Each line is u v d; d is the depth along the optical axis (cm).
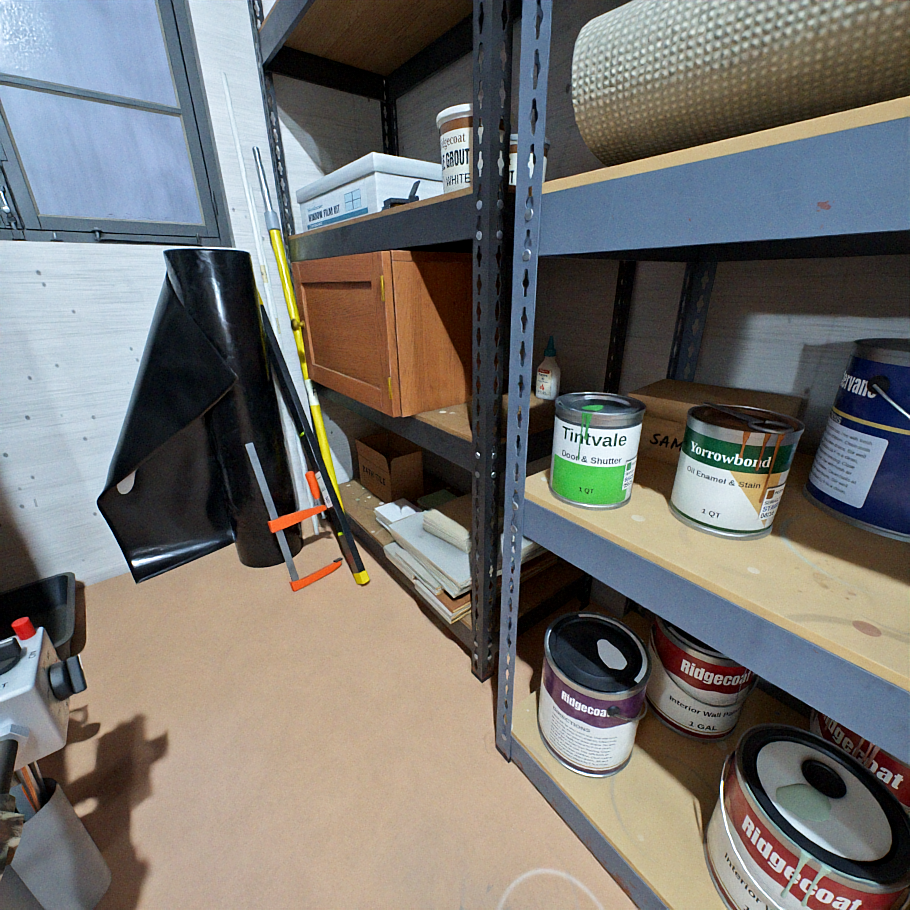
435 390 90.2
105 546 126.5
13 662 45.1
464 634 95.8
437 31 104.1
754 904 50.3
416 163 88.2
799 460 65.3
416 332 83.1
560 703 66.3
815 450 69.7
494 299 63.9
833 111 29.9
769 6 27.0
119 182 109.6
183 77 110.4
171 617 114.1
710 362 79.1
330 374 107.7
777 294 68.7
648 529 47.9
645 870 57.6
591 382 100.8
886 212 25.1
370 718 87.0
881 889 41.3
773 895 47.9
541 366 97.1
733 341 75.2
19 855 49.0
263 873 64.3
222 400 112.6
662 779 68.1
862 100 28.5
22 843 48.9
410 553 107.4
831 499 50.0
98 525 123.9
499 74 53.6
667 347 84.7
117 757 80.4
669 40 31.1
